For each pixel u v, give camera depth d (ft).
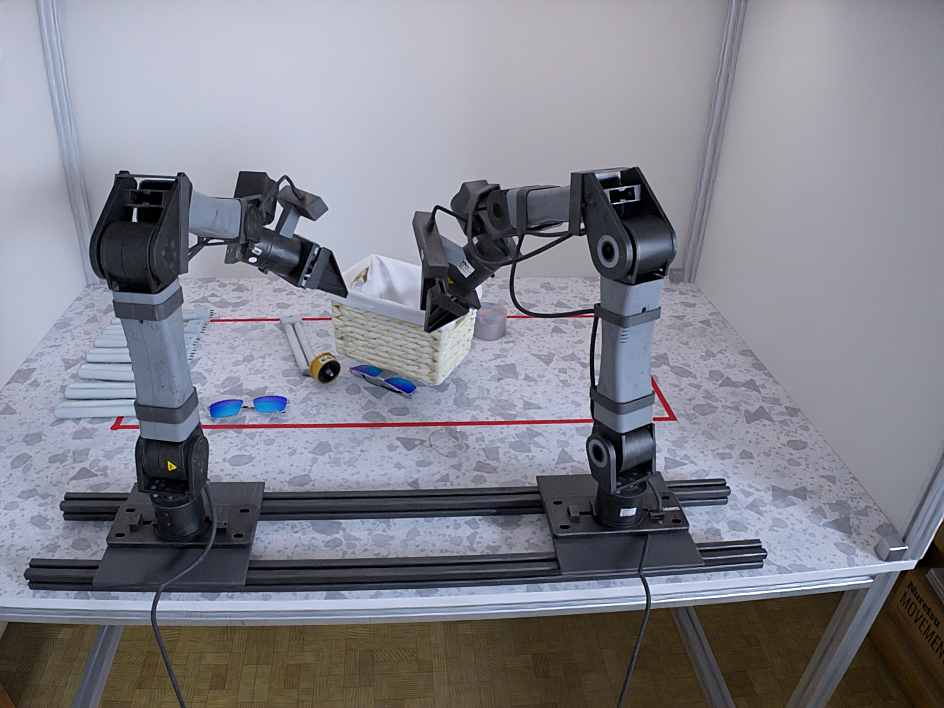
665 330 5.022
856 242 3.627
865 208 3.538
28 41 4.180
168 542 2.857
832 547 3.197
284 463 3.581
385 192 5.256
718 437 3.933
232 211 3.007
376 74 4.824
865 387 3.570
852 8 3.529
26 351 4.310
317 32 4.644
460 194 3.606
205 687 5.589
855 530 3.298
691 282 5.767
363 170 5.156
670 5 4.756
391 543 3.140
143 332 2.514
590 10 4.734
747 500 3.477
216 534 2.918
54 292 4.711
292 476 3.498
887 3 3.242
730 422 4.065
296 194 3.482
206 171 5.039
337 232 5.376
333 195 5.228
